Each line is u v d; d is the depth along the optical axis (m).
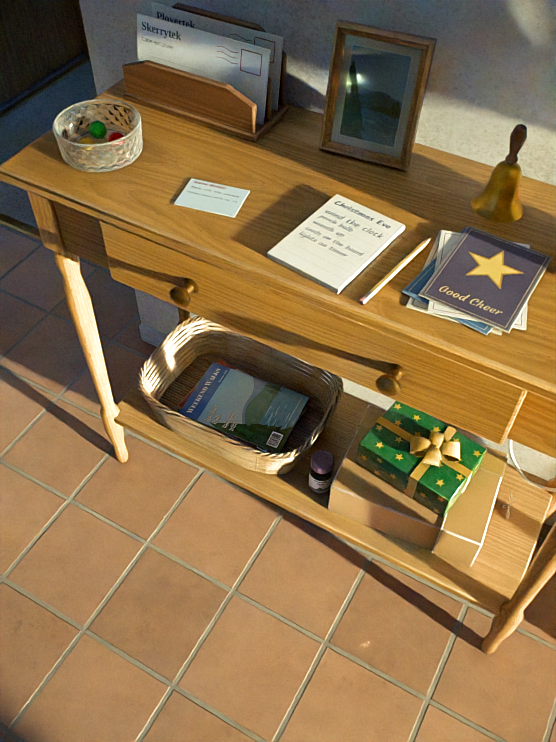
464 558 1.227
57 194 0.955
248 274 0.867
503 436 0.851
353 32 0.912
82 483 1.539
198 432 1.333
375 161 0.992
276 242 0.891
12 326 1.834
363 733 1.227
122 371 1.741
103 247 1.037
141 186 0.962
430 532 1.214
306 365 1.441
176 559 1.429
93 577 1.403
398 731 1.230
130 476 1.552
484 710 1.253
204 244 0.887
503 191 0.903
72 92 2.581
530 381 0.756
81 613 1.356
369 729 1.232
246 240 0.893
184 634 1.333
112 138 0.986
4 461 1.572
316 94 1.074
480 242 0.886
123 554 1.435
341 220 0.907
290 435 1.409
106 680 1.279
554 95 0.900
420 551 1.260
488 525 1.294
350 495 1.238
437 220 0.923
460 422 0.872
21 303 1.887
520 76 0.905
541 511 1.313
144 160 1.001
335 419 1.442
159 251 0.942
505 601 1.197
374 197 0.952
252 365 1.521
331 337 0.885
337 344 0.889
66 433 1.622
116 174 0.979
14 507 1.500
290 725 1.234
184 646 1.319
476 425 0.861
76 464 1.570
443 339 0.789
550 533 0.981
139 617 1.353
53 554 1.433
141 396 1.474
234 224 0.912
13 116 2.474
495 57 0.905
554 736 1.227
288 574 1.412
